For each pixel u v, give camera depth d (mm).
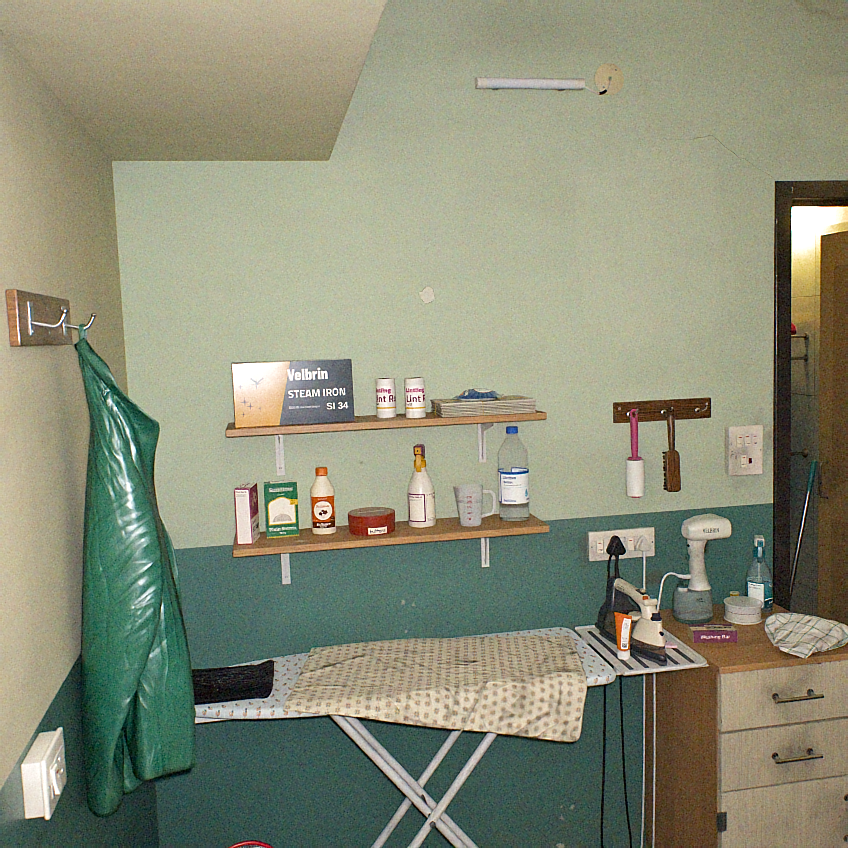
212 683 2023
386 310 2355
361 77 2289
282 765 2416
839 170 2559
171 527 2304
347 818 2464
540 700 1989
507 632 2361
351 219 2317
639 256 2471
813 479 3949
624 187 2445
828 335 3617
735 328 2544
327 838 2459
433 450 2414
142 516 1486
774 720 2165
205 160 2234
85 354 1478
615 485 2520
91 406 1489
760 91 2493
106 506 1475
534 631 2361
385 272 2346
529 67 2367
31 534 1283
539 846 2579
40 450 1359
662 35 2426
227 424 2306
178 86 1579
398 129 2318
